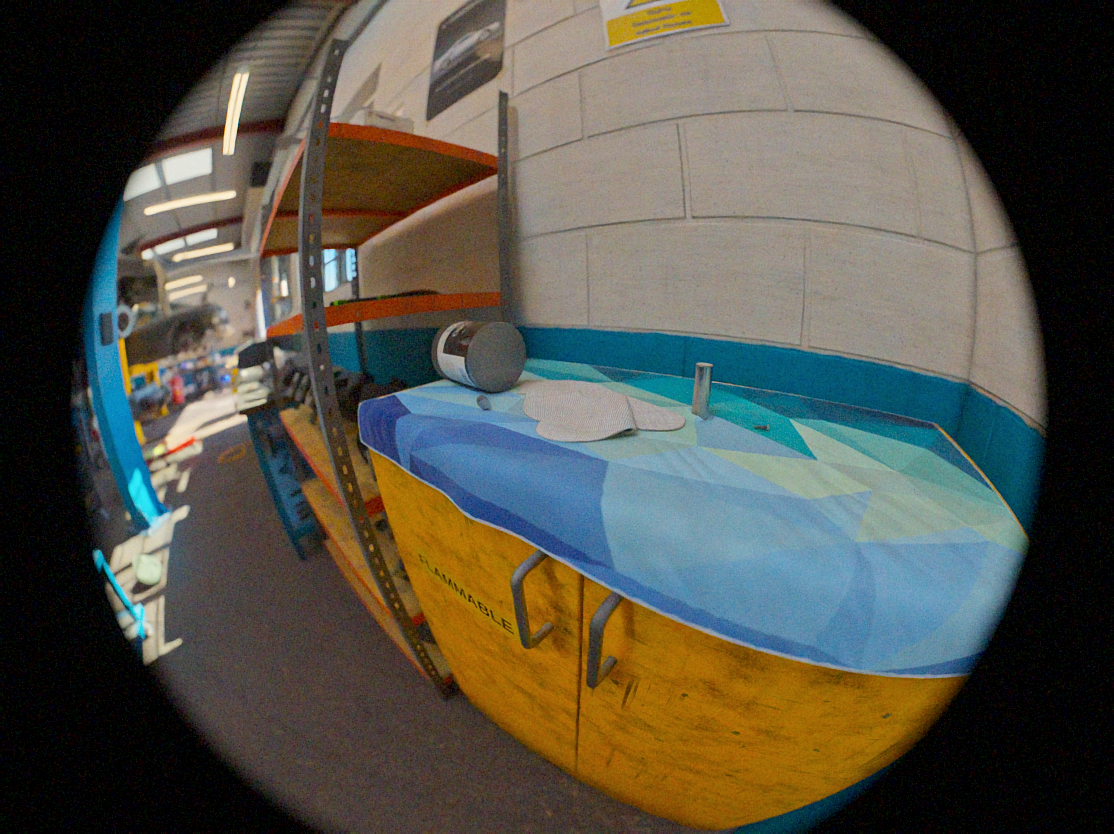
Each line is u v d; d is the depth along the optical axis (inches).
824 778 5.44
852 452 10.81
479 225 33.94
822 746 5.75
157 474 74.90
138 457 45.64
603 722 13.79
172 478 74.97
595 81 20.85
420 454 14.85
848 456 10.54
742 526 7.68
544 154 26.65
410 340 48.77
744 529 7.55
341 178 23.66
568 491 10.07
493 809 18.14
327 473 27.26
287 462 81.89
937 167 7.82
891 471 8.88
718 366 23.40
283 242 37.85
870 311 15.28
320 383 19.18
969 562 3.60
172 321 120.54
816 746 5.93
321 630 39.54
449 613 21.33
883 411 16.12
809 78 11.17
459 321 22.44
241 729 16.23
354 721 26.04
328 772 17.14
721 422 14.95
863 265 14.69
